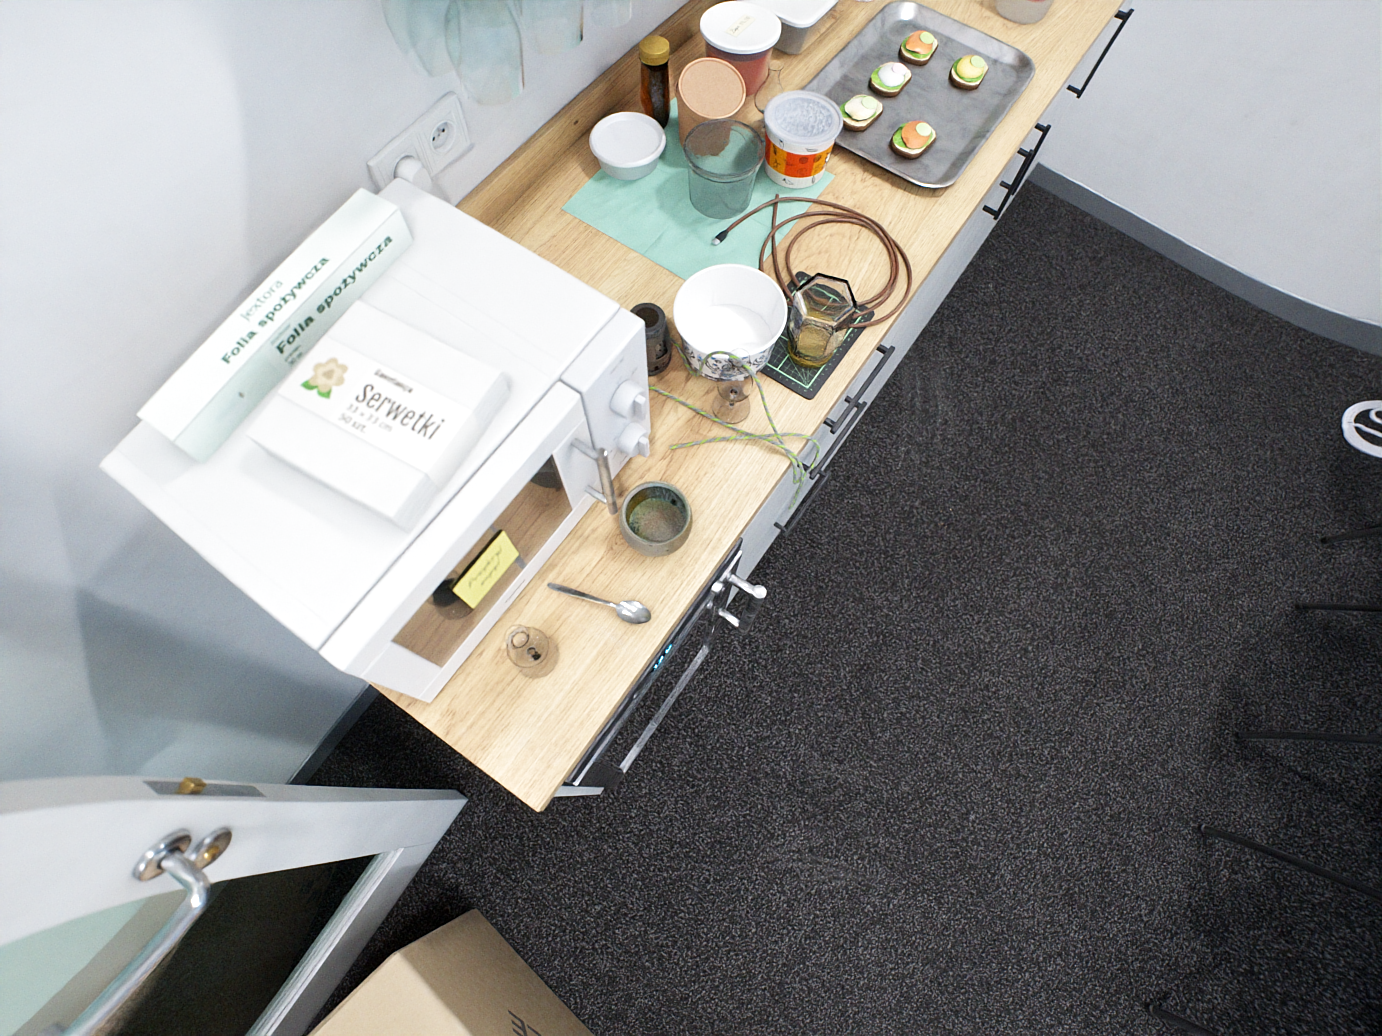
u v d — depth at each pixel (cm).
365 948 155.3
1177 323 216.8
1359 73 175.2
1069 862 164.6
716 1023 152.3
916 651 180.8
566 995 153.5
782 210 111.0
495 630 88.4
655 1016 152.6
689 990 154.5
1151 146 202.3
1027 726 175.2
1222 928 160.2
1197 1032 145.3
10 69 56.6
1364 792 171.4
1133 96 195.0
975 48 125.1
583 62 107.4
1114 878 163.4
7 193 58.9
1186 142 196.5
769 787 169.2
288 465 66.6
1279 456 202.2
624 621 89.1
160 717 108.9
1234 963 158.1
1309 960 159.3
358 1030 106.0
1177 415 205.6
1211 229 210.8
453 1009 109.2
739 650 179.8
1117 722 175.8
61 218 61.6
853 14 128.0
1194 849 165.7
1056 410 204.9
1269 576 189.6
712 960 156.7
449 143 93.4
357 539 64.8
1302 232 199.2
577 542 92.4
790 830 166.2
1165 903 161.6
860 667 179.1
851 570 187.5
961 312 215.4
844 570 187.5
